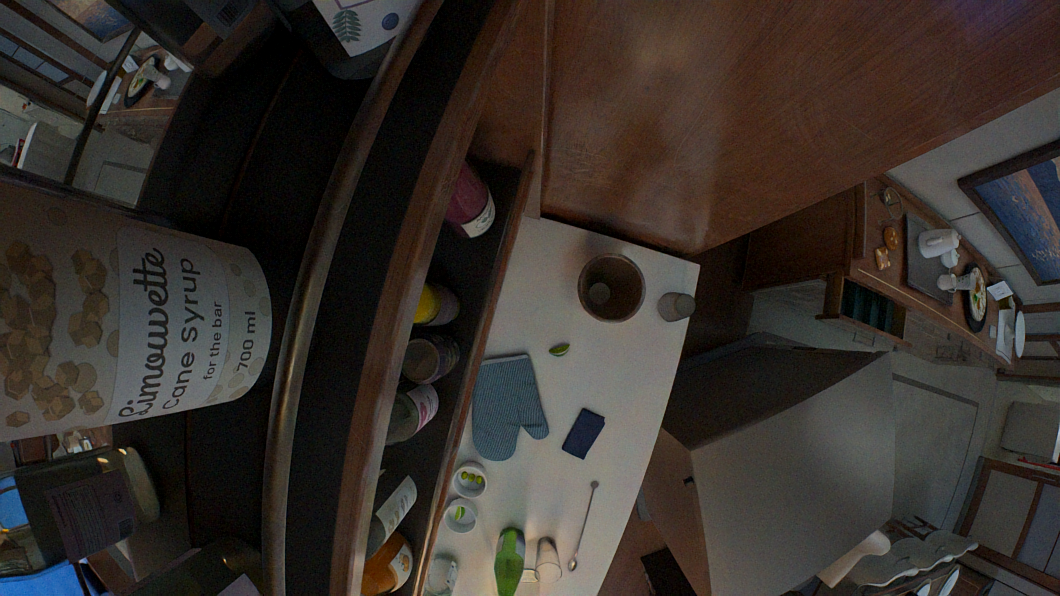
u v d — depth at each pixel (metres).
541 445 0.859
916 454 1.708
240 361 0.108
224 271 0.102
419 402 0.428
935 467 1.690
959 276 0.934
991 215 0.651
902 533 1.409
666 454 1.009
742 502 0.766
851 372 0.804
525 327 0.882
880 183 0.961
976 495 1.493
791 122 0.306
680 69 0.302
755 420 0.804
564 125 0.480
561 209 0.861
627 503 0.845
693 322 1.799
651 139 0.448
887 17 0.133
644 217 0.748
